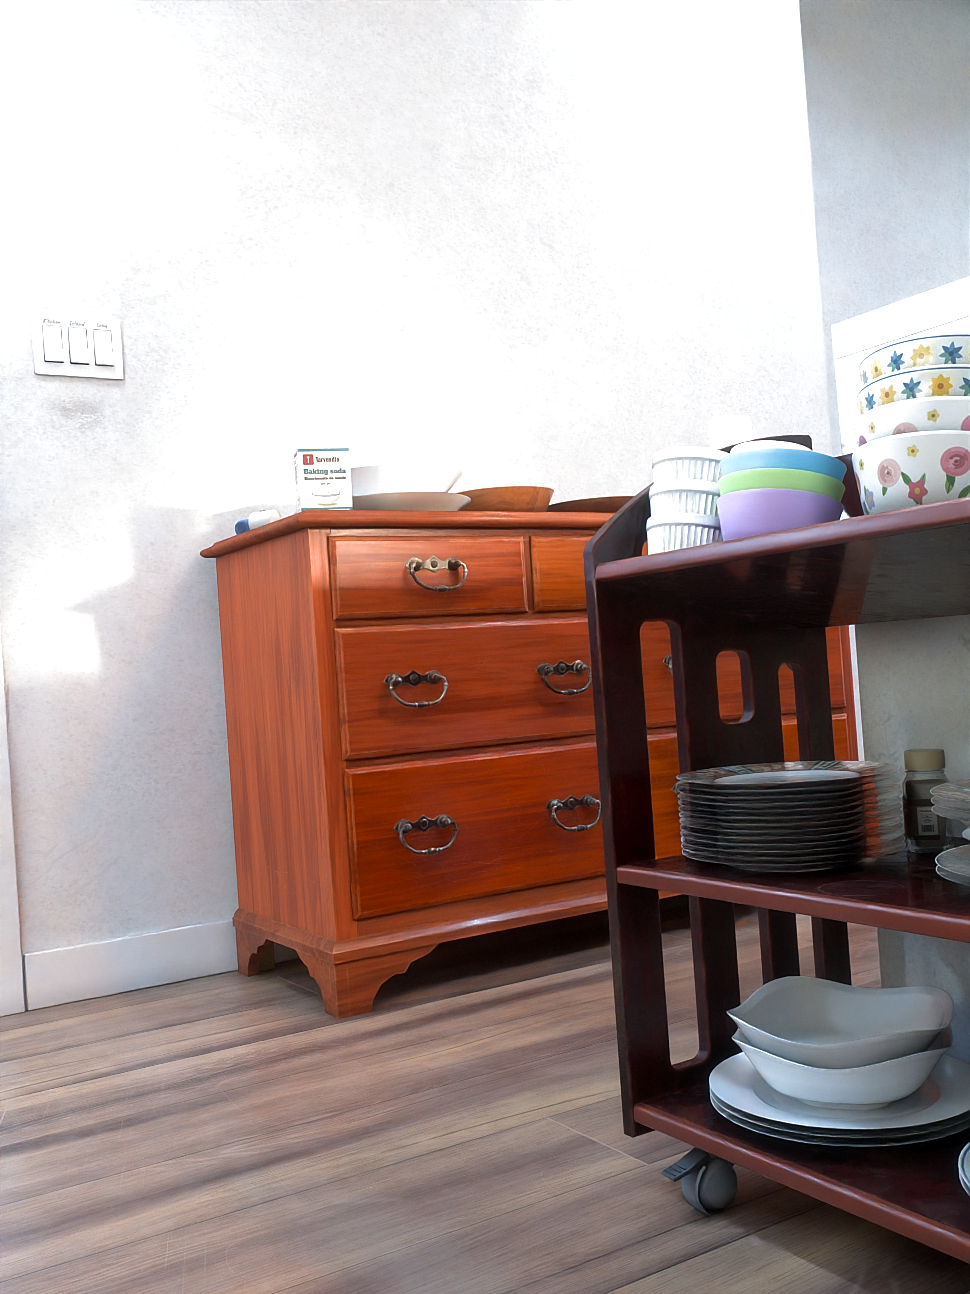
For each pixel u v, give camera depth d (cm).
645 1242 116.6
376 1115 155.6
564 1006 199.6
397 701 210.0
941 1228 96.3
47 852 224.7
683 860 128.7
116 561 233.8
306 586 205.8
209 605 243.0
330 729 204.3
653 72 310.2
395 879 208.1
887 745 142.2
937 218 415.7
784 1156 112.1
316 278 258.6
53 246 230.6
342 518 204.1
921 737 138.1
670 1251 114.5
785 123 334.0
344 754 204.7
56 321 229.7
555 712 226.9
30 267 228.2
